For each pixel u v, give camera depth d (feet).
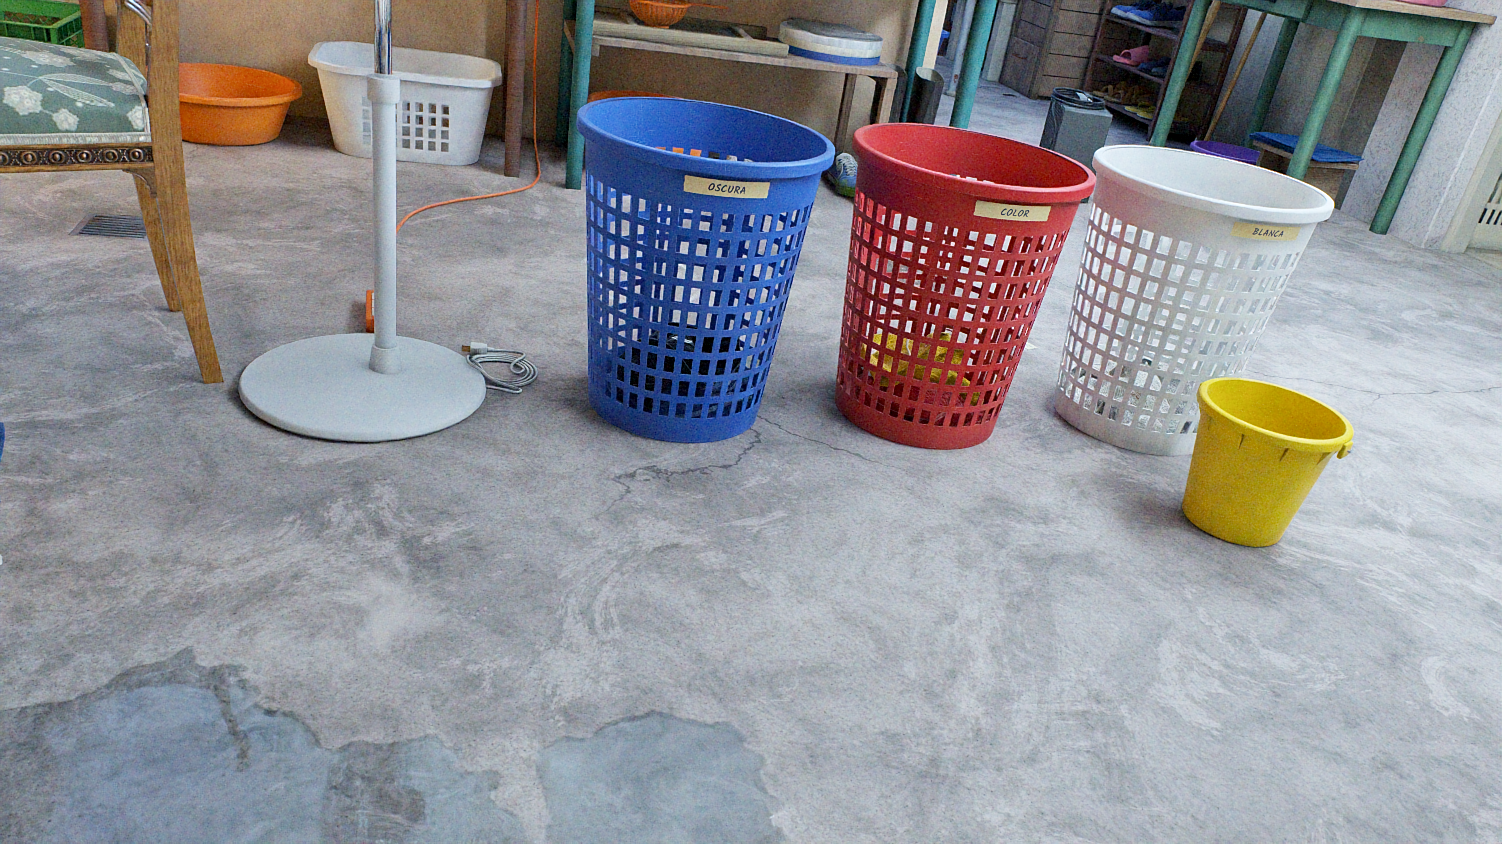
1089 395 7.527
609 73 11.676
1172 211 6.391
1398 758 4.792
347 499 5.362
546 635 4.682
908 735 4.460
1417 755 4.829
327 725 4.067
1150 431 7.025
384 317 6.137
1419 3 12.380
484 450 5.953
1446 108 12.885
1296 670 5.250
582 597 4.946
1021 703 4.739
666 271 5.793
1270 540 6.226
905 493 6.200
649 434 6.317
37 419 5.600
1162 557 5.989
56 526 4.869
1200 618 5.519
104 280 7.148
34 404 5.720
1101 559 5.879
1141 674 5.044
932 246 6.088
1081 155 12.549
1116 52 18.678
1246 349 6.851
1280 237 6.357
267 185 9.231
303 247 8.141
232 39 10.817
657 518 5.605
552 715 4.271
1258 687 5.088
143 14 5.783
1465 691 5.303
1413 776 4.703
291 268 7.764
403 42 11.134
